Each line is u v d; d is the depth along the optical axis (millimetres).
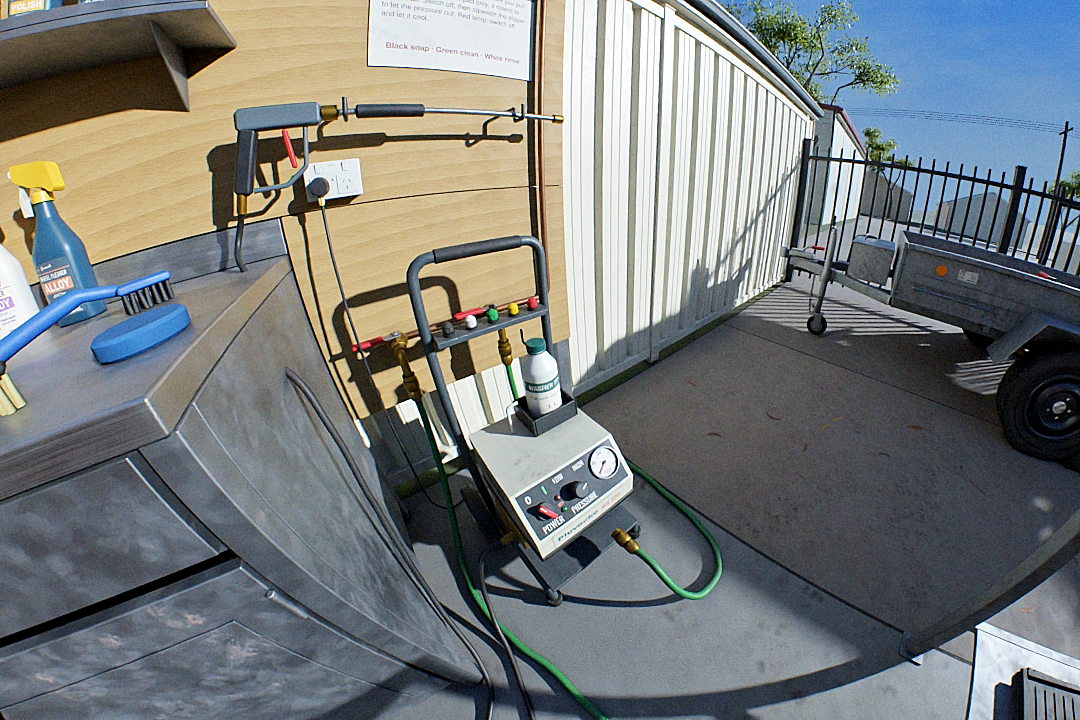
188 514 92
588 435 689
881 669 388
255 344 245
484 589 535
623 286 1419
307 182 422
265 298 308
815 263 2133
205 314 176
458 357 824
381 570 333
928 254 1234
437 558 665
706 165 1625
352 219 533
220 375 159
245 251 376
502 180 777
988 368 1577
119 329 88
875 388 1482
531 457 614
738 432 1240
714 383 1571
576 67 909
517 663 458
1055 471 729
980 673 214
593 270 1294
